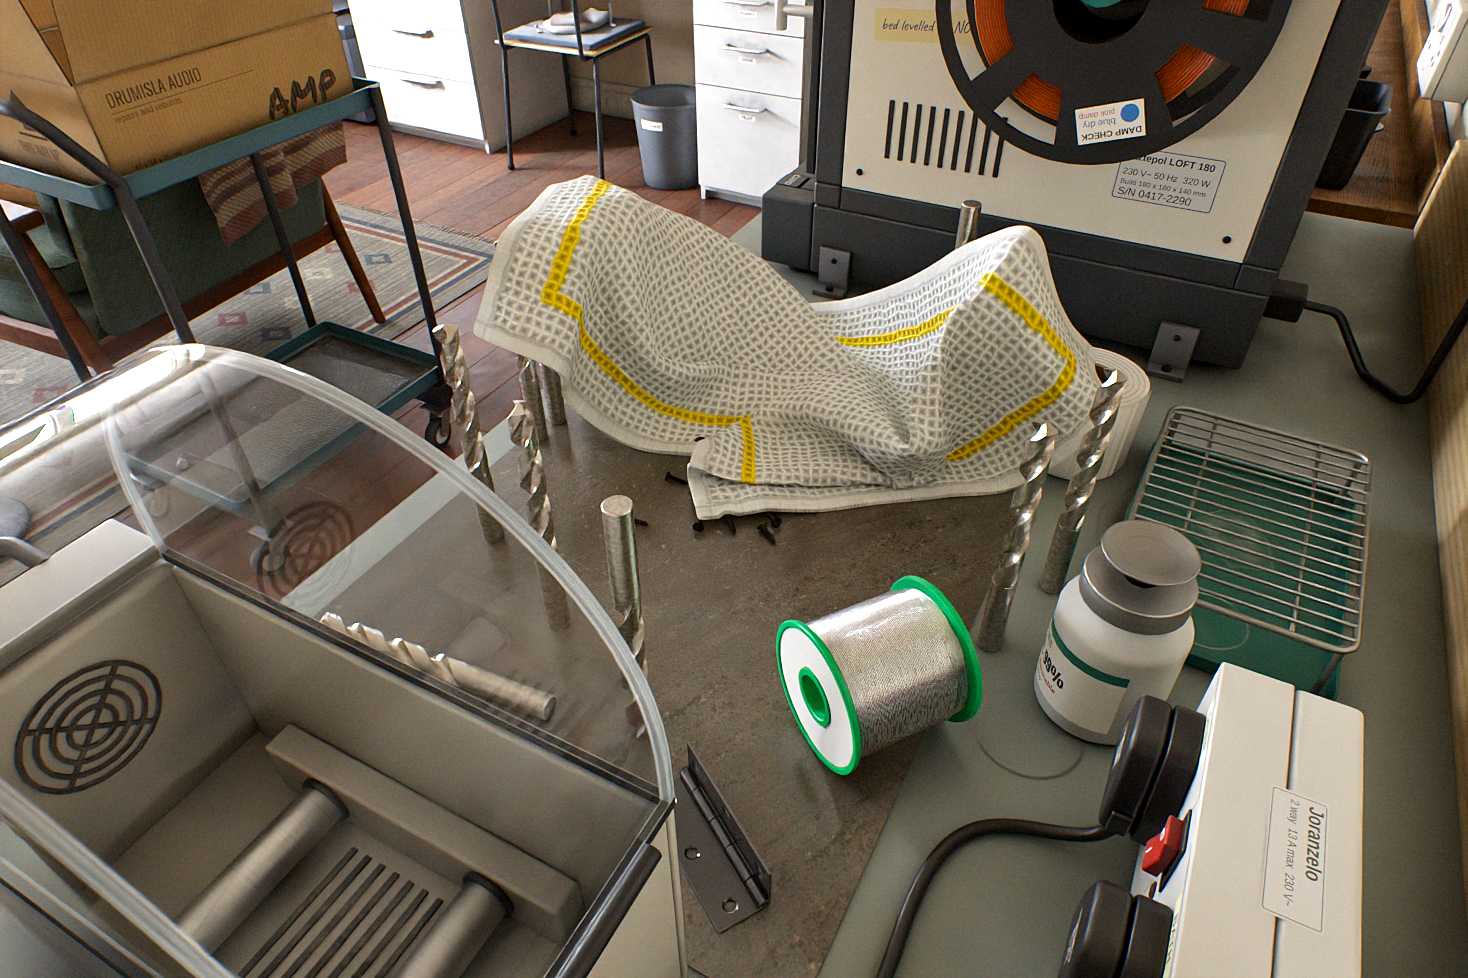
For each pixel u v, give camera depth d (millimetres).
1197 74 545
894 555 566
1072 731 459
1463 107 984
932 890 405
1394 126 1157
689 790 438
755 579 551
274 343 2498
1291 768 326
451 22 3311
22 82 1319
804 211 801
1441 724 470
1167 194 656
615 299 603
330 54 1600
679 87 3299
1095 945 289
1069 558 524
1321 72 574
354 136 3765
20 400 2294
